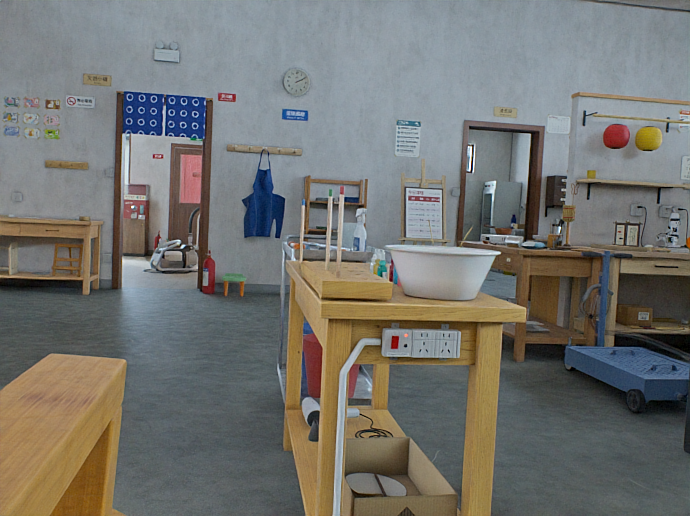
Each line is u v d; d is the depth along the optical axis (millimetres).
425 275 1509
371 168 7500
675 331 4581
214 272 7151
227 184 7249
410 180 7169
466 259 1483
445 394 3481
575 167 4972
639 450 2747
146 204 11819
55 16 6843
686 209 5149
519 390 3641
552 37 7747
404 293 1604
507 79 7692
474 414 1491
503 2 7620
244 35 7168
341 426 1421
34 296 6299
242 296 7047
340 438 1423
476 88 7638
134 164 12037
